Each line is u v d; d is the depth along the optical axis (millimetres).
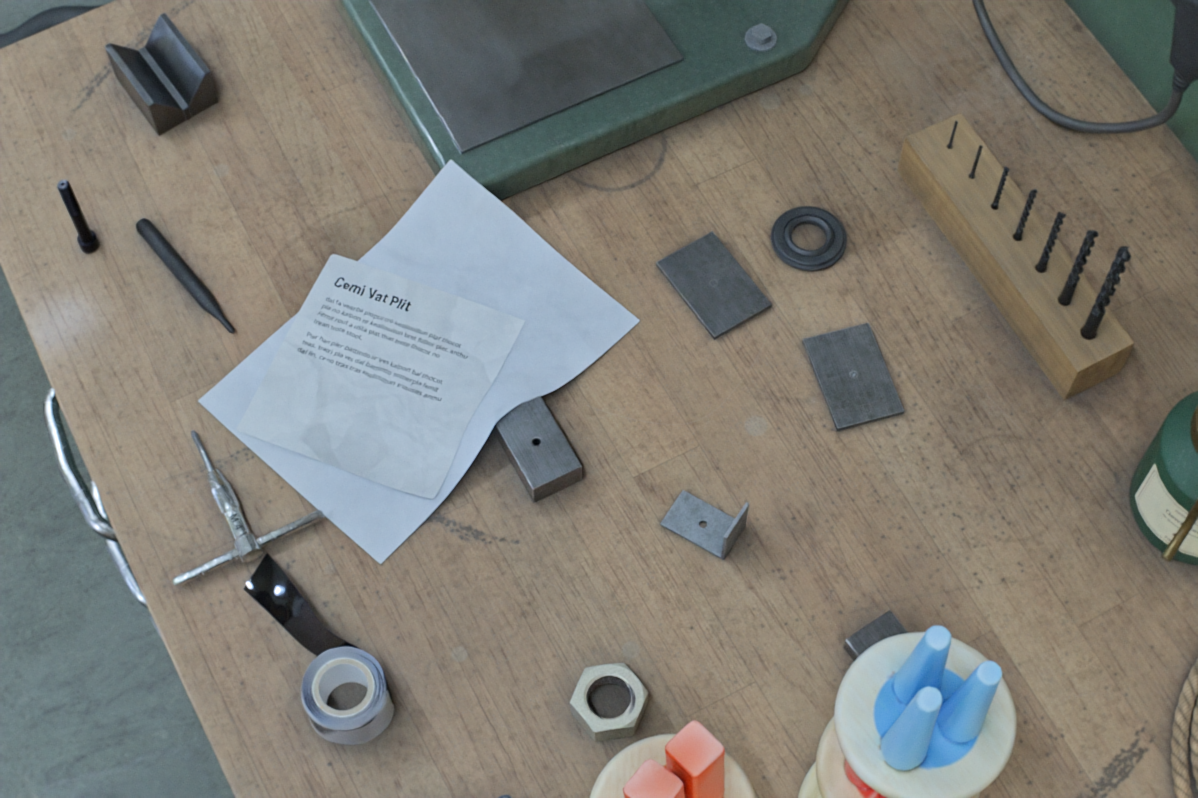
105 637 1806
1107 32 1140
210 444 1018
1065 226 1090
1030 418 1031
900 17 1162
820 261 1071
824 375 1037
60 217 1087
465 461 1004
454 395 1030
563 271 1070
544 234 1083
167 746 1756
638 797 775
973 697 737
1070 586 984
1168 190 1104
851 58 1146
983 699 735
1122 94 1137
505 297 1062
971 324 1058
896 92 1135
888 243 1083
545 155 1077
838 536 996
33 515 1867
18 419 1918
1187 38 993
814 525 999
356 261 1071
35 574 1836
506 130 1080
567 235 1083
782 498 1006
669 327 1055
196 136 1114
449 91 1093
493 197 1068
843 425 1023
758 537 996
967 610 977
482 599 977
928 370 1044
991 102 1132
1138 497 988
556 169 1092
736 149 1113
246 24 1155
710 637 969
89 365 1040
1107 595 981
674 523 997
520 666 960
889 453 1020
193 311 1057
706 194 1097
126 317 1055
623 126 1090
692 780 786
